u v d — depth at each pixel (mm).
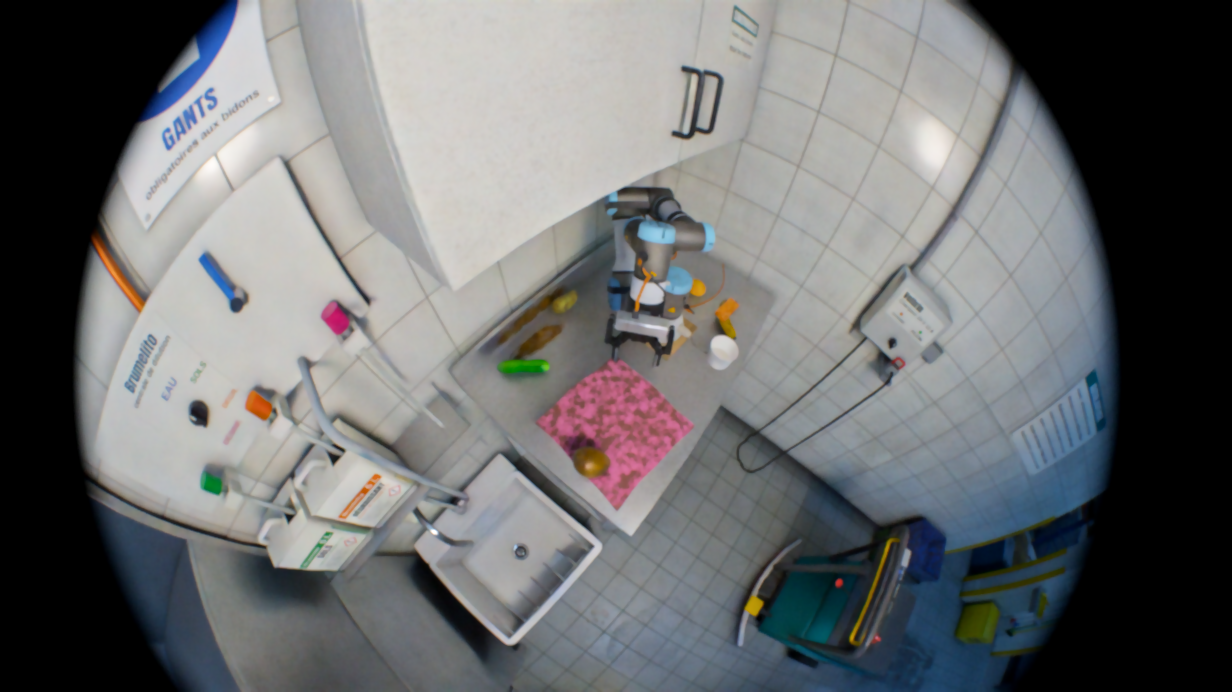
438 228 217
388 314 514
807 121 517
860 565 670
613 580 1287
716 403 799
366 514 516
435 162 174
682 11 193
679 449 733
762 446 1648
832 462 1363
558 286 920
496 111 180
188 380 140
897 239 544
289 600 308
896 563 436
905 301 576
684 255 1119
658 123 348
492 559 1289
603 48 192
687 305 783
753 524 1415
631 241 516
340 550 471
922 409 756
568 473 699
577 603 1221
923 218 432
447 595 1027
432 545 1057
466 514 1143
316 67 106
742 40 311
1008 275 240
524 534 1367
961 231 339
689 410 788
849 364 962
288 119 146
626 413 780
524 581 1243
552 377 829
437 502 933
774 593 1199
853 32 200
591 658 1064
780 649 1010
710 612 1180
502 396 796
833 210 659
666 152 417
